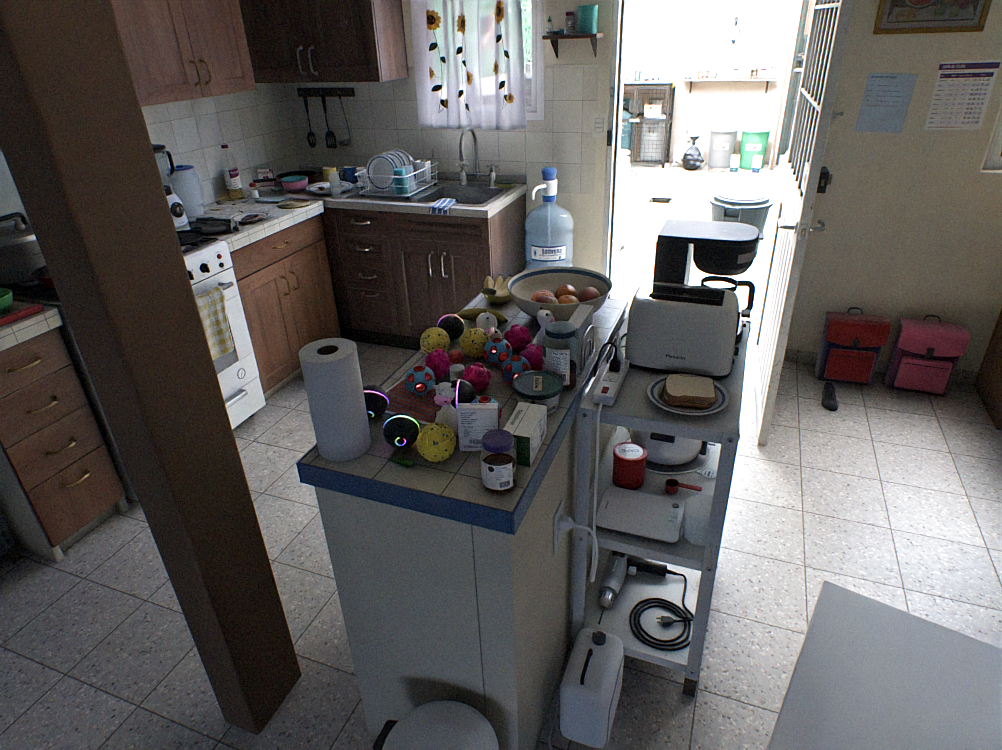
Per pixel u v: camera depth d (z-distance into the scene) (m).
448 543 1.252
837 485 2.580
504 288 2.013
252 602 1.644
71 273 1.133
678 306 1.532
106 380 1.244
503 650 1.343
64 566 2.338
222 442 1.463
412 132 3.725
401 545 1.308
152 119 3.077
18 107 0.995
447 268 3.394
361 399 1.283
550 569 1.539
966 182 2.861
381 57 3.302
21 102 0.988
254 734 1.749
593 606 1.943
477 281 3.372
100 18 1.062
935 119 2.797
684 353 1.572
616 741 1.696
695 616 1.658
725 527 2.391
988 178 2.825
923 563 2.201
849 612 1.325
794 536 2.337
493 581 1.254
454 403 1.405
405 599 1.388
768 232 5.611
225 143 3.516
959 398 3.120
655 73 8.105
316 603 2.144
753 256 1.658
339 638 2.016
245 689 1.667
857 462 2.707
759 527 2.385
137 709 1.828
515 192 3.444
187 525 1.399
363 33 3.242
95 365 1.234
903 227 3.031
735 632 1.982
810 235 3.196
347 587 1.448
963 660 1.218
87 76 1.055
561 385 1.421
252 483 2.731
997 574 2.146
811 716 1.132
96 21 1.056
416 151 3.771
